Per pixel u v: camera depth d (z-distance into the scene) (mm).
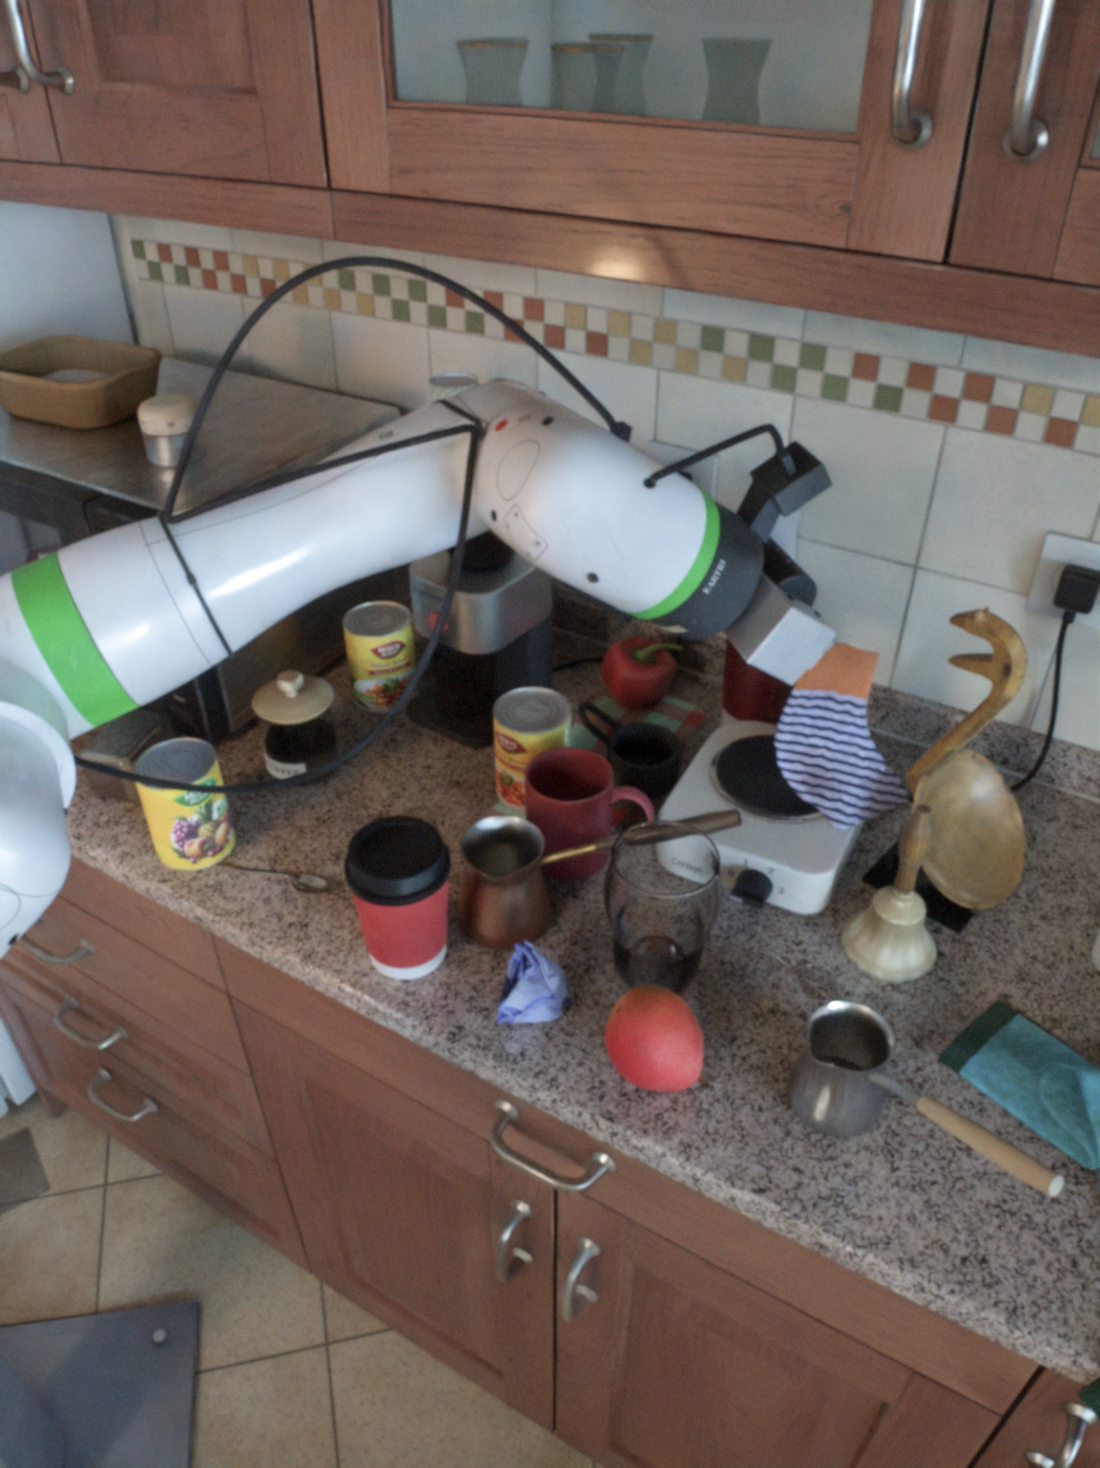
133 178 921
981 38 552
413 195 785
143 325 1495
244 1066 1184
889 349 974
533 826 924
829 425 1043
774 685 1080
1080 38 528
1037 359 912
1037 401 929
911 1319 766
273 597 752
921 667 1127
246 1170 1388
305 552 749
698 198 677
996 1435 792
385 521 759
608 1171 878
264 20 771
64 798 690
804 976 890
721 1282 882
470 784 1106
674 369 1101
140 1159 1725
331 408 1226
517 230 757
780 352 1030
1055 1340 654
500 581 1076
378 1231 1241
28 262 1324
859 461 1046
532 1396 1269
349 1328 1510
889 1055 745
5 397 1194
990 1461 814
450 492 765
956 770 958
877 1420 880
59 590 699
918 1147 768
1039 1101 791
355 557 767
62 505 1045
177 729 1150
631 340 1106
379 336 1276
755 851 940
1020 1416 760
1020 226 590
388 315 1252
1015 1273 691
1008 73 553
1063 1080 796
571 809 936
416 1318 1353
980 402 958
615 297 1090
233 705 1140
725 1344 939
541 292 1132
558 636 1341
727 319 1041
